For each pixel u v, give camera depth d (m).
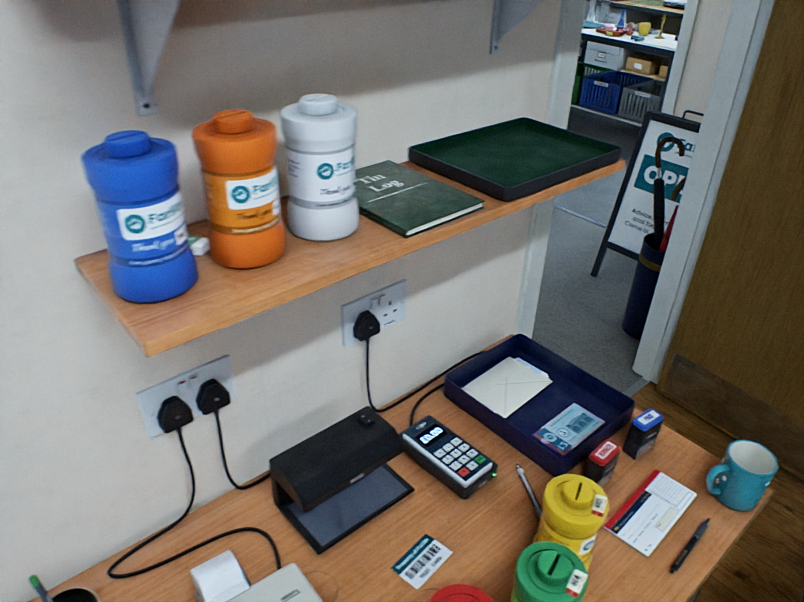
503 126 1.143
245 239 0.693
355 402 1.214
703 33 2.882
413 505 1.039
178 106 0.735
